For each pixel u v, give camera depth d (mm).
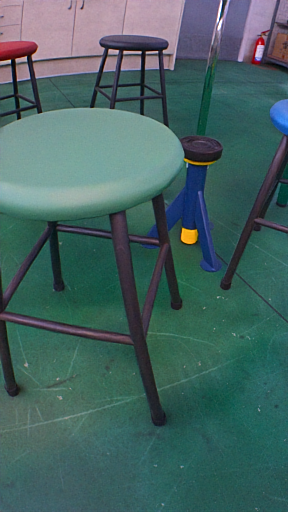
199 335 783
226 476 543
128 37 1322
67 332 469
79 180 351
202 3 3159
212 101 2267
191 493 502
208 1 3186
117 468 498
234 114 2122
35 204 321
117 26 2292
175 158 453
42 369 596
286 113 725
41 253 841
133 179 383
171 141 481
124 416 581
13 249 819
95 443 521
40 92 1871
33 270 787
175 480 513
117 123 497
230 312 862
